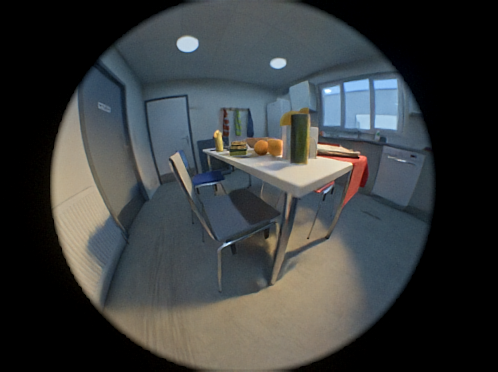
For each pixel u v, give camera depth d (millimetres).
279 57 1364
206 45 988
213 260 735
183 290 496
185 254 772
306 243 795
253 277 600
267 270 638
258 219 532
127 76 859
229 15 497
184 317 339
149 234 946
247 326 321
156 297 409
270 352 185
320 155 461
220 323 335
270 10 414
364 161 437
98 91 455
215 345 223
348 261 536
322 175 218
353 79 1103
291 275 574
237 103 2624
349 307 269
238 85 2432
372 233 661
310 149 388
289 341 220
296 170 262
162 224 1116
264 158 437
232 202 698
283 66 1653
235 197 756
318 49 931
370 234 661
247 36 881
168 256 733
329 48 823
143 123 1760
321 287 446
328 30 494
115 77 601
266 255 754
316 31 584
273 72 1939
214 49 1114
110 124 796
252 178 2374
